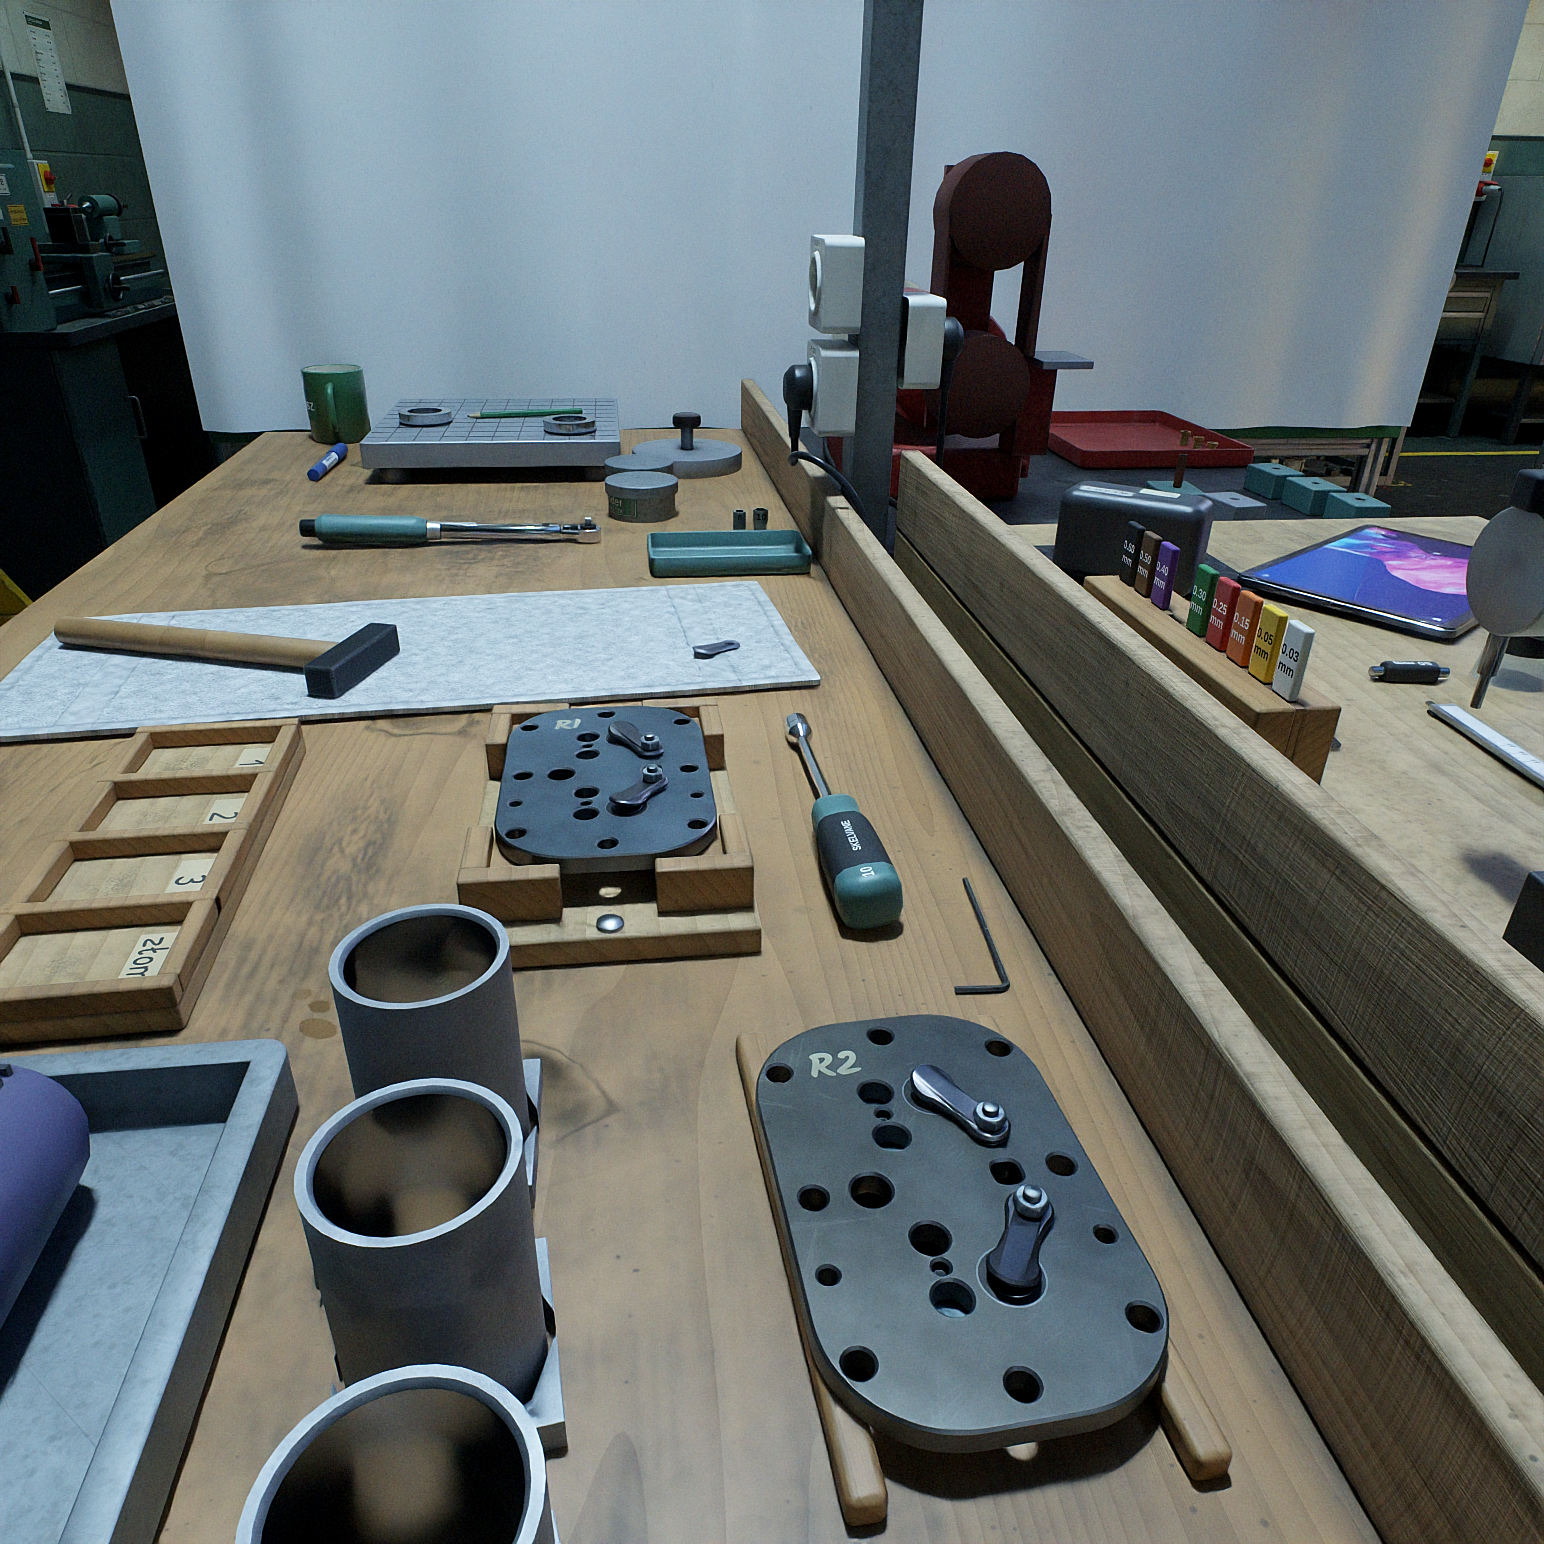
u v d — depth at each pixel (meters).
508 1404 0.234
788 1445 0.318
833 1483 0.309
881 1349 0.321
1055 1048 0.467
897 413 1.320
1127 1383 0.313
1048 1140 0.393
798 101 1.516
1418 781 0.601
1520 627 0.458
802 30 1.478
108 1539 0.266
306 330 1.581
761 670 0.810
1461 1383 0.265
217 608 0.926
